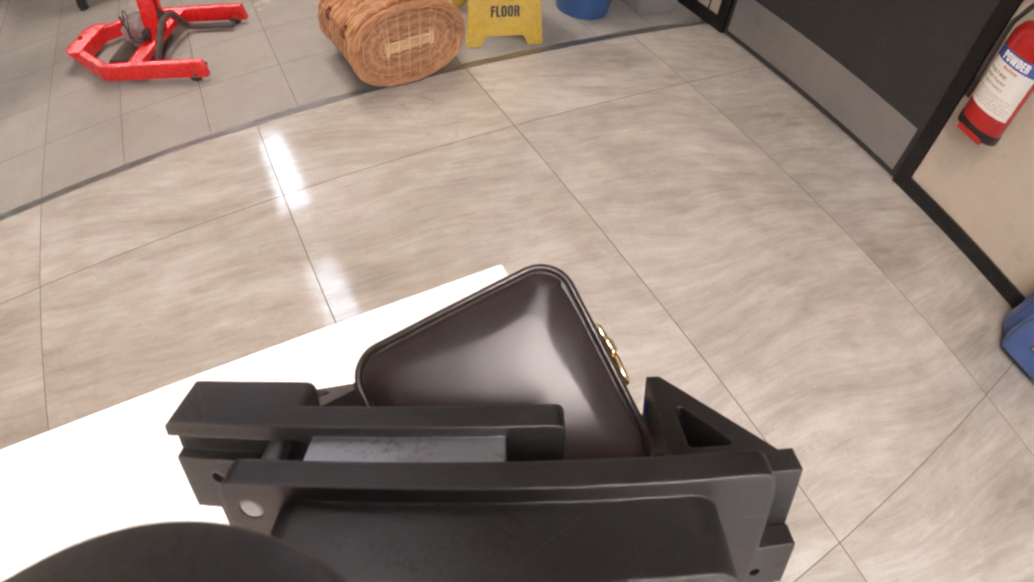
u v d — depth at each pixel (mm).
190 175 1661
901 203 1907
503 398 160
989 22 1413
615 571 91
